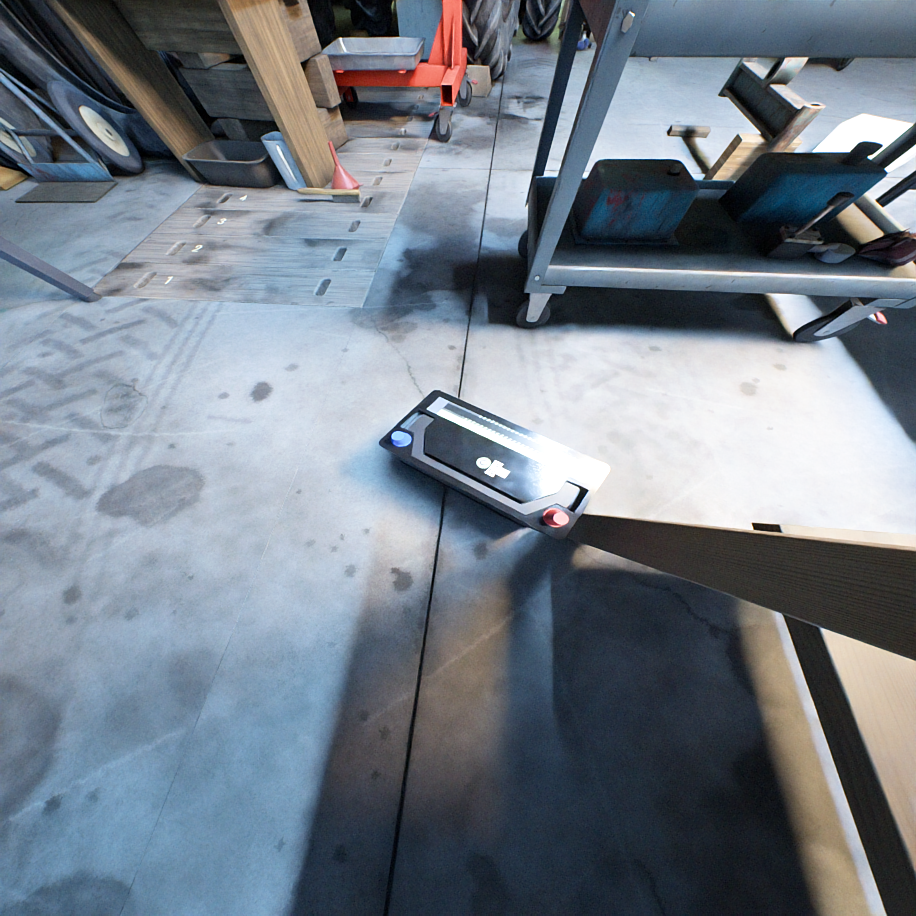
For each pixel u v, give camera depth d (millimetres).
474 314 715
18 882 311
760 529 220
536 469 346
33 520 492
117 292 773
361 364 644
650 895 302
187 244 874
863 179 488
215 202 990
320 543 469
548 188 640
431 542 468
